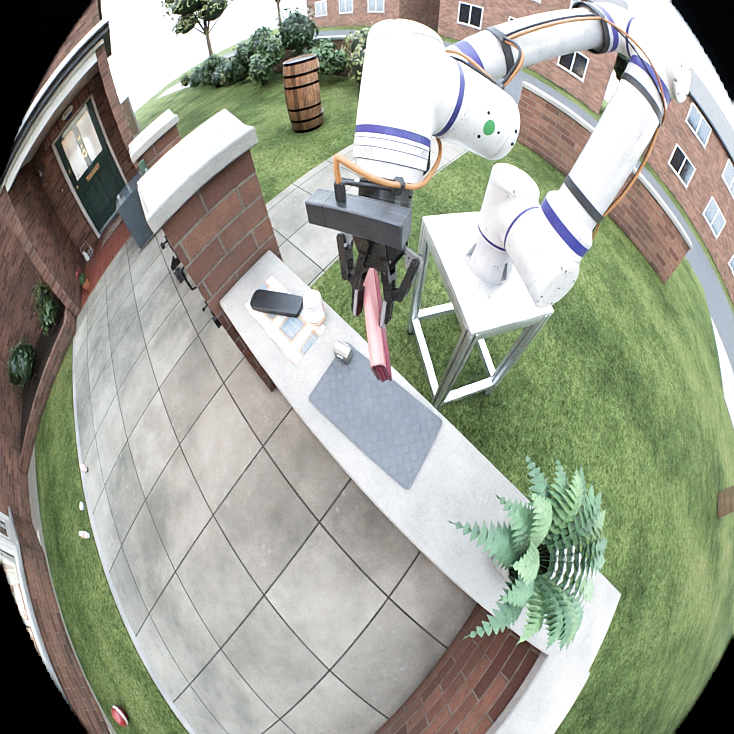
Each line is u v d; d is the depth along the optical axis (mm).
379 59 193
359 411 646
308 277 1644
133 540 948
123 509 1007
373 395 661
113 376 1355
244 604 937
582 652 374
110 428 1197
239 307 768
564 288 555
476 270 795
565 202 431
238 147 533
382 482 588
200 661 755
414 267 326
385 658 880
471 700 514
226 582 968
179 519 1056
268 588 983
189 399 1318
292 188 2056
